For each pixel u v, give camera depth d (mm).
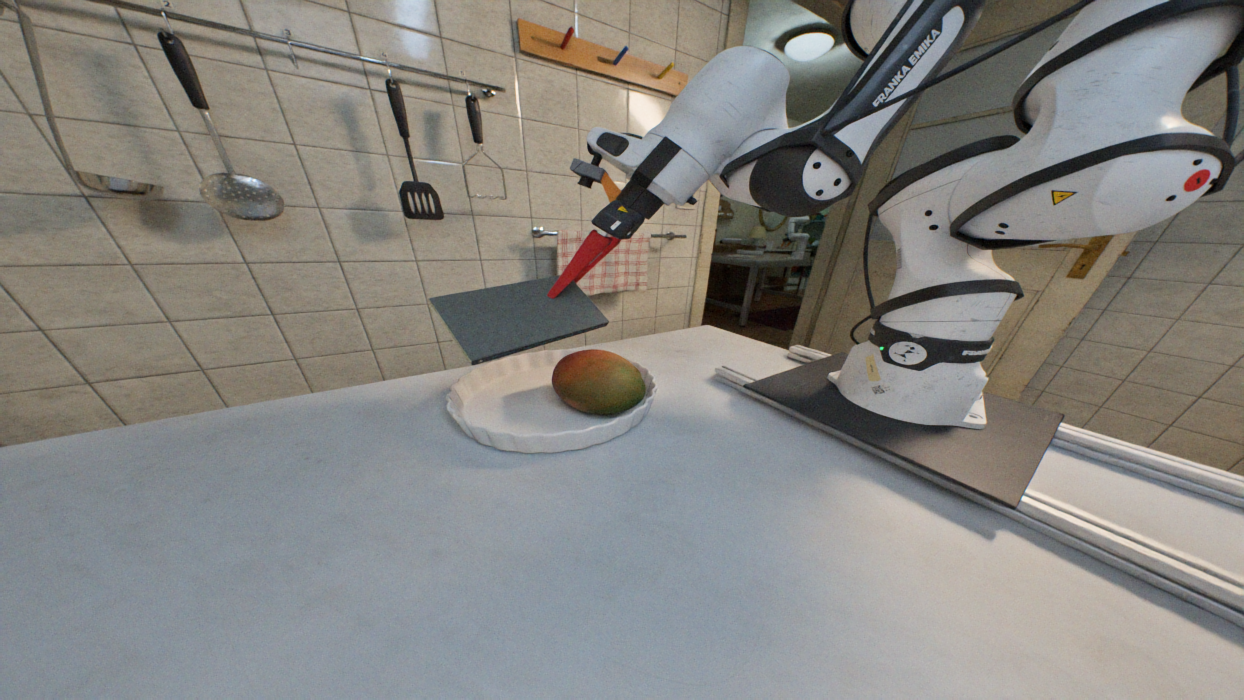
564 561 261
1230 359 1039
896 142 1485
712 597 239
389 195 793
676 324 1451
